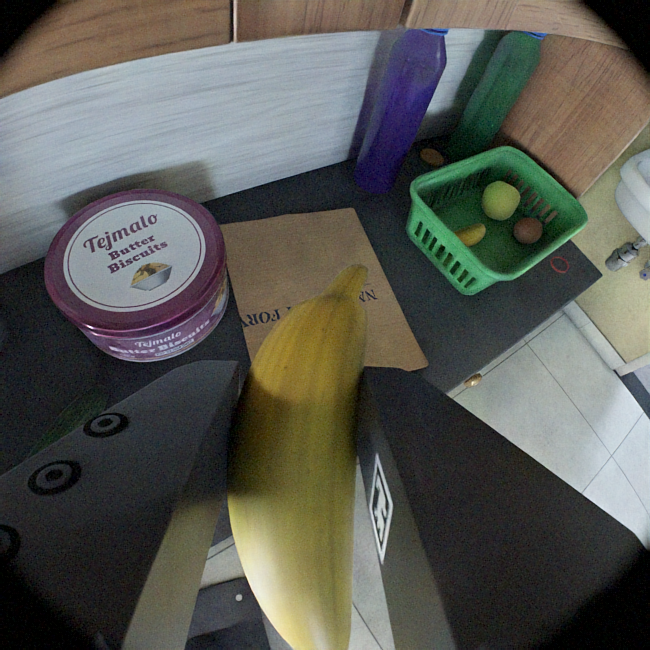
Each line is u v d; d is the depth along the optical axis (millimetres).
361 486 1152
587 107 488
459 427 71
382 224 561
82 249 356
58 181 371
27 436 338
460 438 67
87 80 305
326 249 514
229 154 479
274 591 69
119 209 388
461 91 623
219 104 408
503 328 502
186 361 407
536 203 636
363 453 90
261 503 72
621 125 456
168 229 385
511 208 565
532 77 539
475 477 57
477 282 474
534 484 55
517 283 548
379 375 91
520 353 1505
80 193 400
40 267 431
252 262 483
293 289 472
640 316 1350
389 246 541
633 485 1284
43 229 408
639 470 1320
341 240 527
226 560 988
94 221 375
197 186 494
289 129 498
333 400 82
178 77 354
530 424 1351
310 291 471
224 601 925
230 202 533
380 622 963
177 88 364
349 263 509
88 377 379
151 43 72
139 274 353
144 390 78
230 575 970
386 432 68
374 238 544
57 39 59
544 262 583
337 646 70
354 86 492
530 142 595
